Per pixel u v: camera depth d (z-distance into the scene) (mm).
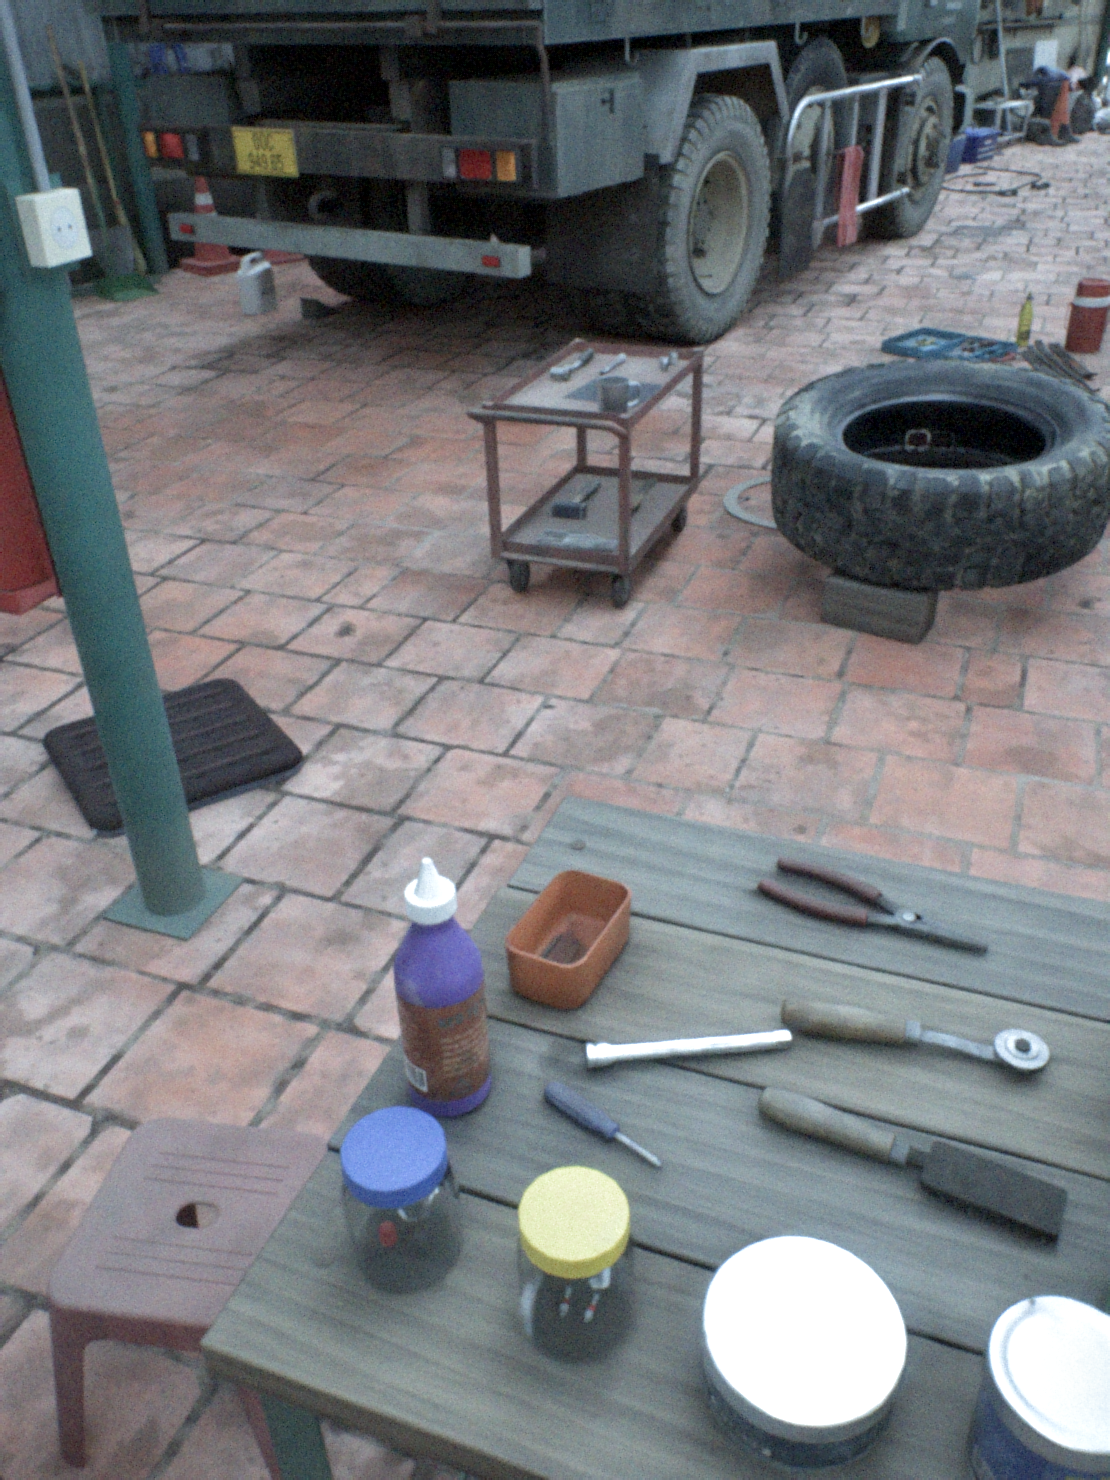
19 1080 1866
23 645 3119
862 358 5265
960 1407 668
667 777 2532
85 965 2083
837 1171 801
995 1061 873
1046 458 2857
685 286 5164
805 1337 653
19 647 3110
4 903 2230
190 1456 1381
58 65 6407
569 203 5036
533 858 1095
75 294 6649
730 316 5594
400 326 5949
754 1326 659
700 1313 718
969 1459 636
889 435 3577
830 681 2865
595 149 4409
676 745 2637
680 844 1108
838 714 2737
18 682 2948
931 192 7709
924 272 6755
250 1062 1886
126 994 2020
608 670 2934
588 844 1111
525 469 4156
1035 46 12524
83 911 2206
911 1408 668
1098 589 3253
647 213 4869
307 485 4071
